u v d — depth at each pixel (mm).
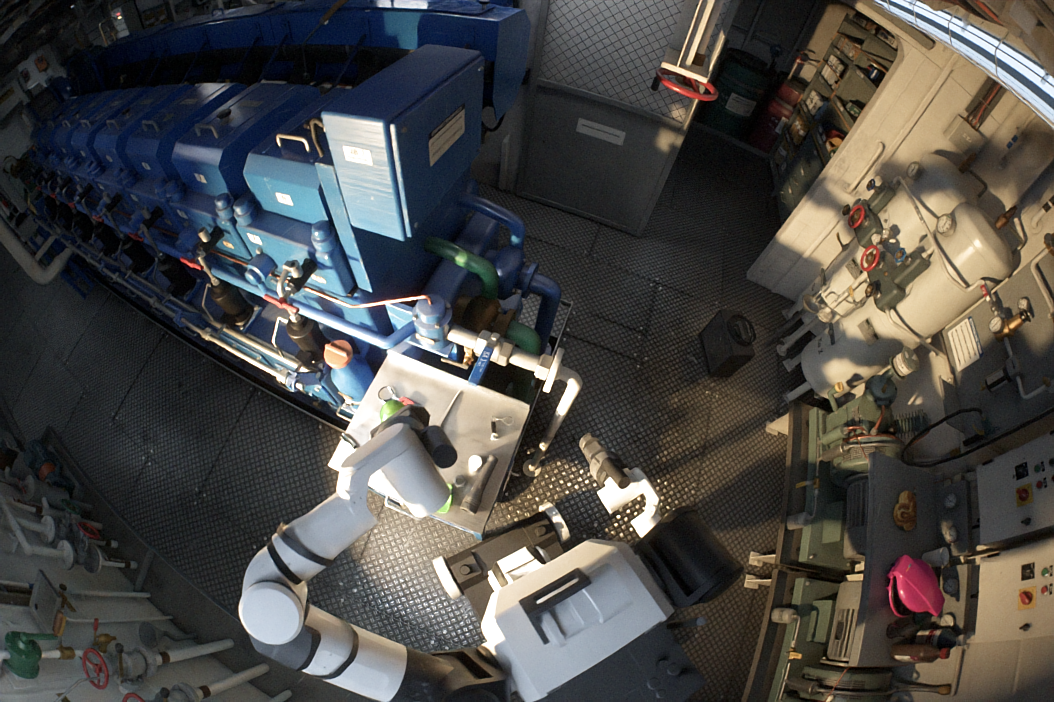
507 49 1167
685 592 517
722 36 770
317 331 1068
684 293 2584
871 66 1900
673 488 1934
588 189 2582
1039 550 464
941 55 946
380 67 1268
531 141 2396
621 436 2042
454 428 1084
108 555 1228
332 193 696
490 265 1304
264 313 1237
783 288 2671
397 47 1155
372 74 1240
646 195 2461
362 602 1490
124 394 1690
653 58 1716
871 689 800
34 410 1426
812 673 1017
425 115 603
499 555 1519
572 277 2514
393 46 1154
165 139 793
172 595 1259
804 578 1405
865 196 1808
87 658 469
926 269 1228
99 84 1378
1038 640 378
